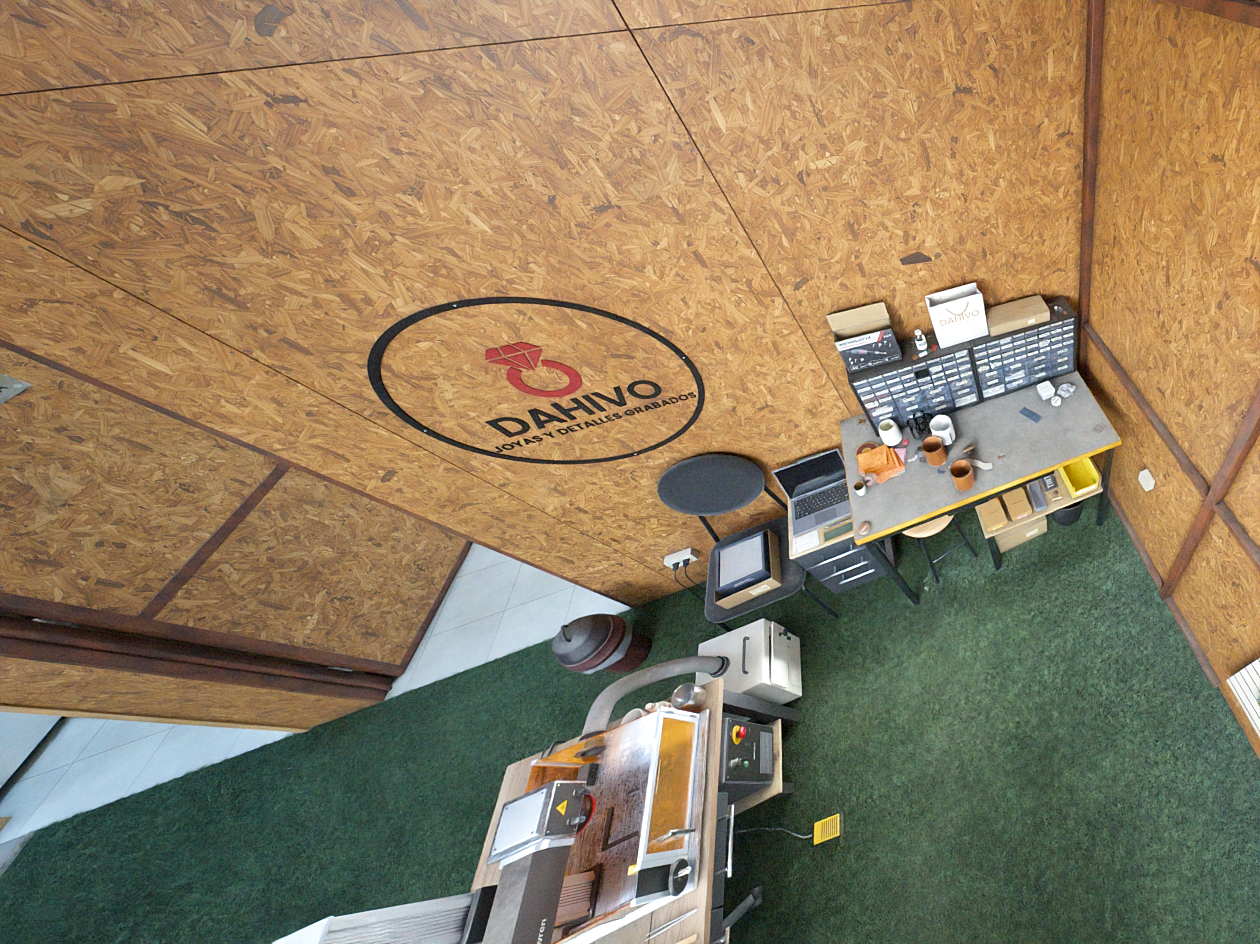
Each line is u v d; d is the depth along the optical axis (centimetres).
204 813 197.9
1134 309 179.2
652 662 231.8
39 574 150.7
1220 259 123.5
